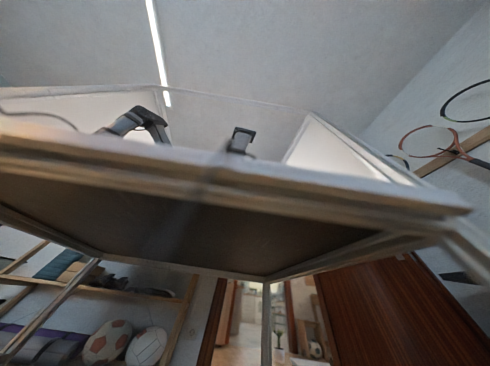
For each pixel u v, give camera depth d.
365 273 1.065
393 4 0.994
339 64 1.258
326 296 1.355
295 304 2.578
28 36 1.349
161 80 1.506
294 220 0.332
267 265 0.707
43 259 1.290
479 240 0.206
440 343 0.662
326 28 1.110
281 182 0.211
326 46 1.184
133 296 0.061
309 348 2.015
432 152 0.999
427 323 0.716
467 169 0.823
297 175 0.213
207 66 1.372
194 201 0.110
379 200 0.217
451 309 0.661
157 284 1.259
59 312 1.048
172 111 1.747
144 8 1.135
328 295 1.311
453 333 0.637
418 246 0.281
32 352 0.734
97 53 1.390
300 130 1.146
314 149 0.893
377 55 1.191
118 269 1.307
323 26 1.104
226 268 0.892
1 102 0.426
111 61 1.427
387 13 1.025
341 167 0.603
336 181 0.216
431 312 0.714
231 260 0.711
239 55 1.286
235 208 0.320
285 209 0.235
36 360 0.720
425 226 0.223
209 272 0.957
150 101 1.051
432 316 0.708
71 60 1.458
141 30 1.233
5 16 1.261
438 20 1.024
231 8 1.086
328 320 1.244
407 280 0.834
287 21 1.105
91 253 0.857
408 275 0.837
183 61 1.364
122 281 1.087
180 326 1.040
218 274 0.948
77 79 1.589
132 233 0.549
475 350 0.578
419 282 0.785
